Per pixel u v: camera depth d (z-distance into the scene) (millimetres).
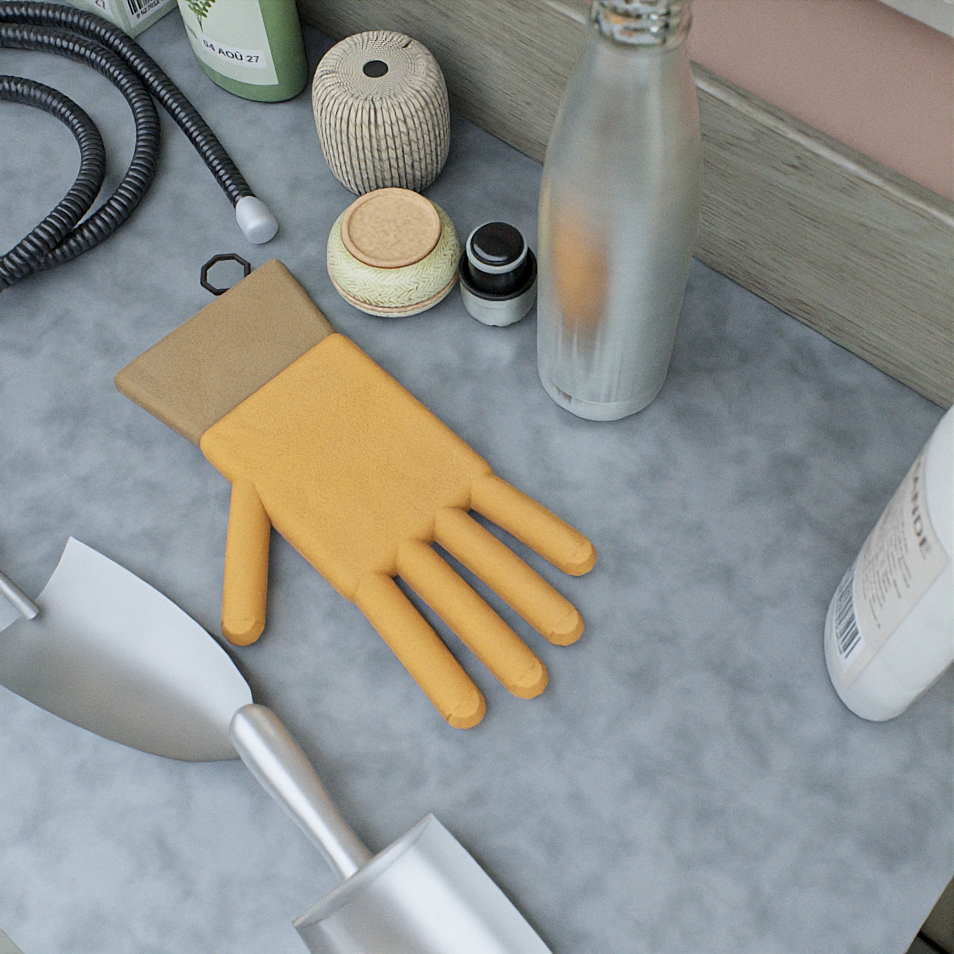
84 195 660
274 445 583
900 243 544
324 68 636
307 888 506
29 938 499
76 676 541
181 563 579
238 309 626
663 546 577
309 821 487
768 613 559
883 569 455
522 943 476
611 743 532
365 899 498
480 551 553
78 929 500
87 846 516
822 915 496
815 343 630
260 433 587
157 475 602
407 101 624
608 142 441
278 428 588
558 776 526
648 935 494
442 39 667
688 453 600
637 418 611
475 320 642
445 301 649
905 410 609
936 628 430
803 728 533
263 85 705
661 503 588
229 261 665
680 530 580
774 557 572
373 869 483
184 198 688
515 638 537
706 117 570
